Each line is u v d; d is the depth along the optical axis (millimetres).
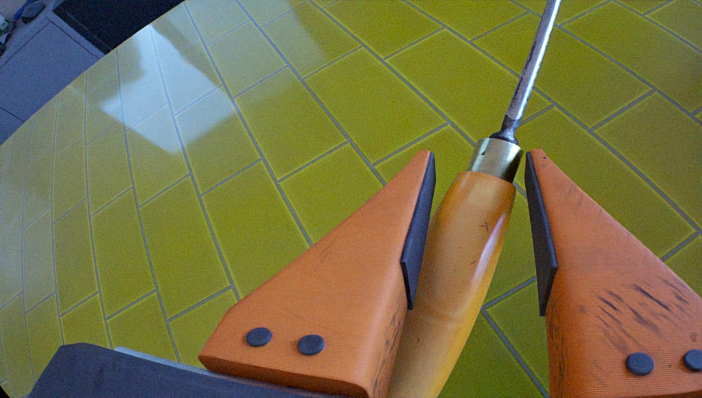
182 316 290
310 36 401
